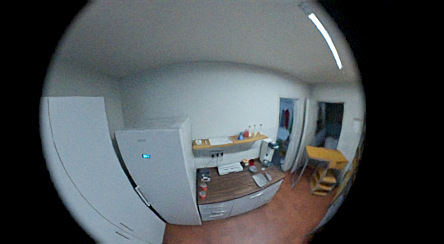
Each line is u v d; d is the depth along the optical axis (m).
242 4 0.196
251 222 0.665
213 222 0.818
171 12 0.258
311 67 0.549
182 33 0.472
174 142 0.501
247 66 1.053
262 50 0.640
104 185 0.247
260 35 0.430
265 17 0.239
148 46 0.529
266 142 1.122
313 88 1.145
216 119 1.147
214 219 0.814
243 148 1.250
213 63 1.025
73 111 0.140
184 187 0.570
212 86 1.076
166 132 0.488
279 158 2.133
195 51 0.763
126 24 0.218
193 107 1.103
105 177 0.285
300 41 0.283
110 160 0.383
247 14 0.262
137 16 0.202
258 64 0.999
